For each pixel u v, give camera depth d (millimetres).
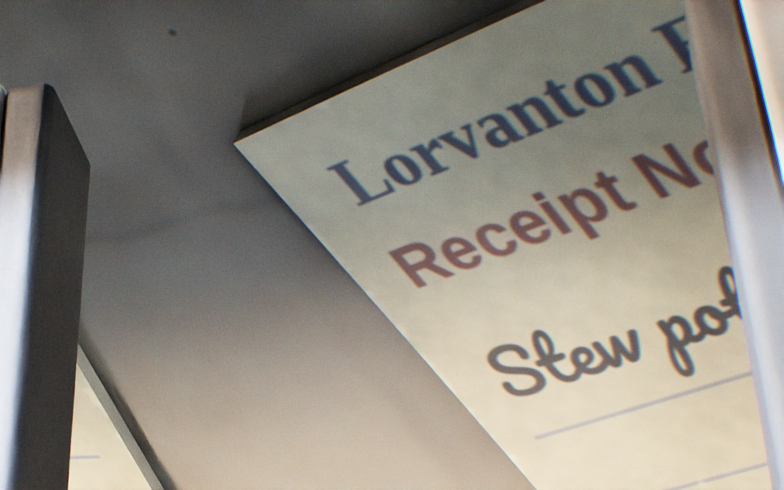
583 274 176
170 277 199
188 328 204
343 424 207
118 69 181
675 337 178
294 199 183
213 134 183
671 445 189
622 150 164
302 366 202
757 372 61
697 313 175
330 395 204
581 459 195
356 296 192
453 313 186
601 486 197
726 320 174
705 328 176
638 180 166
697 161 162
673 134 161
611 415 189
